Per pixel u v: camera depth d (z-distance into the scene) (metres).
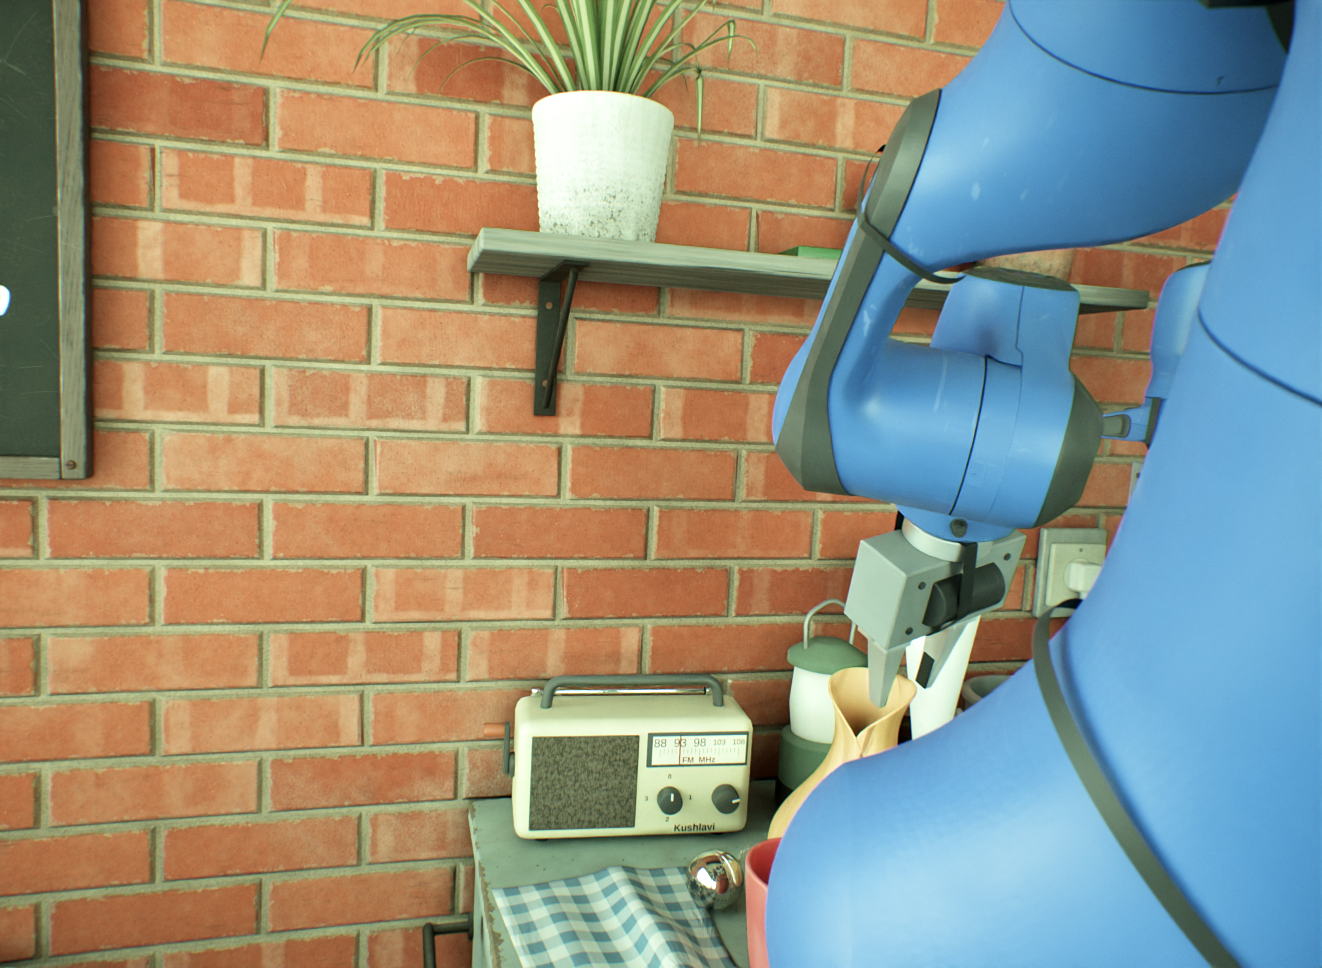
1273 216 0.150
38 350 0.847
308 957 0.992
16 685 0.890
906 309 1.091
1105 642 0.201
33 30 0.819
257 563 0.938
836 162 1.049
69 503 0.884
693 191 1.009
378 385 0.946
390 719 0.987
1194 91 0.281
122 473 0.893
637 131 0.818
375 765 0.988
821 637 1.025
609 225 0.826
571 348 0.997
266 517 0.935
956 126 0.350
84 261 0.843
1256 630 0.161
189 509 0.912
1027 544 1.173
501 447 0.986
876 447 0.498
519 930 0.773
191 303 0.892
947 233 0.372
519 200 0.962
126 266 0.874
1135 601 0.190
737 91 1.010
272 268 0.910
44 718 0.899
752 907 0.701
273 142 0.898
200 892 0.955
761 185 1.028
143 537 0.904
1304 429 0.146
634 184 0.828
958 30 1.070
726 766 0.938
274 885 0.974
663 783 0.928
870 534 1.112
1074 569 1.155
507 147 0.953
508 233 0.787
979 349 0.543
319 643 0.959
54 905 0.921
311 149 0.905
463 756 1.015
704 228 1.017
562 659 1.029
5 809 0.899
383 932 1.011
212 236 0.891
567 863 0.889
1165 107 0.287
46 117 0.828
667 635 1.059
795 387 0.508
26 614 0.885
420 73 0.923
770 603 1.088
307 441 0.934
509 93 0.948
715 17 0.994
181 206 0.880
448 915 1.031
